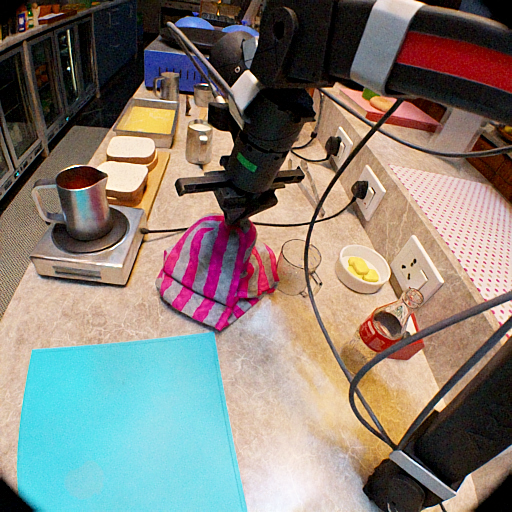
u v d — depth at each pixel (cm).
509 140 197.6
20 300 41.5
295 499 31.1
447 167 73.3
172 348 41.2
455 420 19.9
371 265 61.0
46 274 44.1
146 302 45.9
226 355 42.3
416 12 13.6
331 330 48.6
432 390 43.8
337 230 68.3
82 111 298.0
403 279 54.3
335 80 20.4
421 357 47.9
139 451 31.6
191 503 29.0
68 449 29.9
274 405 38.6
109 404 34.4
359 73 17.4
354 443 36.7
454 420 20.0
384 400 41.6
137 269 49.9
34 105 199.1
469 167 77.7
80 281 46.1
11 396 32.3
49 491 26.3
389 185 61.8
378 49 15.8
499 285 42.7
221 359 41.7
